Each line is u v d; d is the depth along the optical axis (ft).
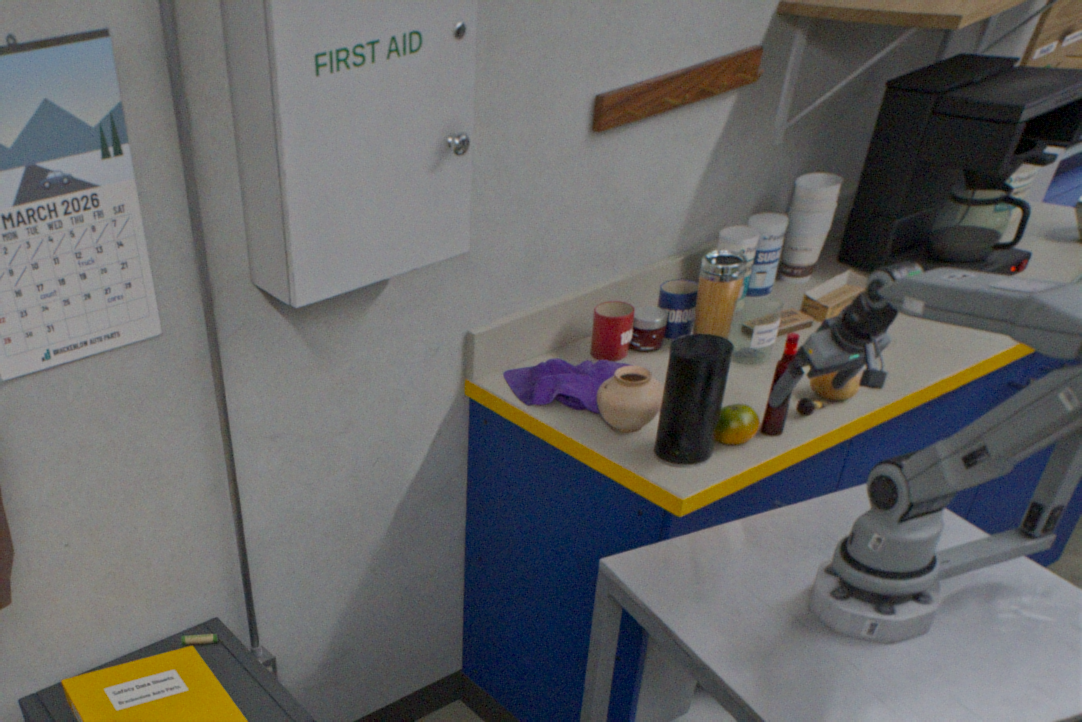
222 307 6.235
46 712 6.739
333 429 7.118
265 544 7.312
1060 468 5.324
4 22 4.973
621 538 6.796
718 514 6.603
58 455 6.159
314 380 6.836
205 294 6.038
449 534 8.253
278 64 5.203
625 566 6.094
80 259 5.640
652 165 7.444
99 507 6.473
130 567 6.816
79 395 6.041
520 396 7.222
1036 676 5.229
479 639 8.731
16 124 5.172
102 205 5.563
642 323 7.452
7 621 6.545
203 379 6.405
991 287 4.534
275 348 6.562
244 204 5.961
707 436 6.322
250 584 7.304
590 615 7.365
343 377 6.946
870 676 5.295
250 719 6.573
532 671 8.248
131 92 5.395
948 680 5.243
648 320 7.432
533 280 7.394
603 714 6.826
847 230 8.262
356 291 6.668
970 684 5.213
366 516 7.684
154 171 5.643
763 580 5.915
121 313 5.903
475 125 6.533
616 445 6.683
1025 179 8.432
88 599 6.773
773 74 7.619
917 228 8.086
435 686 9.127
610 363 7.304
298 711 6.600
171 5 5.222
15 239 5.423
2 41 5.003
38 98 5.168
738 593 5.844
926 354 7.253
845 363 5.383
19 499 6.172
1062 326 4.240
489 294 7.248
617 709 7.523
